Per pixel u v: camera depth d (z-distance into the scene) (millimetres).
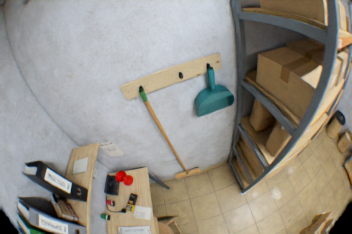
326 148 828
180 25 498
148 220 633
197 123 891
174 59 590
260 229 637
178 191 1391
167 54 570
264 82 527
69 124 689
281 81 407
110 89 615
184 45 557
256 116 756
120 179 879
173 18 474
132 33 481
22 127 341
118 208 730
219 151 1245
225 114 896
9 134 222
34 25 278
